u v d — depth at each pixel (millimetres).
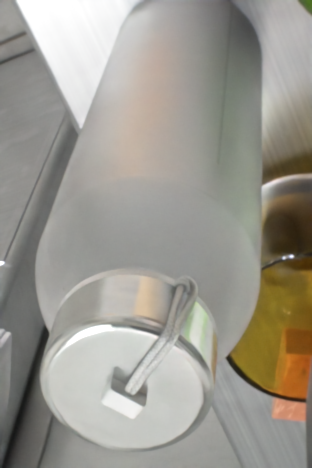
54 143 1009
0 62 1392
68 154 1006
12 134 1085
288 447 552
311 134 443
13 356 769
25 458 723
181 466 648
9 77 1284
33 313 825
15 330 785
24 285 824
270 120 442
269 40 421
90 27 429
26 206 903
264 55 425
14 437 751
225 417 545
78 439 720
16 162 1007
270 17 415
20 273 823
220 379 530
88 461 694
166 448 669
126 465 673
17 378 765
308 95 433
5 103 1194
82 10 425
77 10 425
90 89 446
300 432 544
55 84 448
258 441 552
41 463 715
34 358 807
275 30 418
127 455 681
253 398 535
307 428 183
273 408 506
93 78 443
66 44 435
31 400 783
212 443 653
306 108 436
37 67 1265
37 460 715
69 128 1036
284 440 549
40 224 890
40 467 712
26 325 806
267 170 457
